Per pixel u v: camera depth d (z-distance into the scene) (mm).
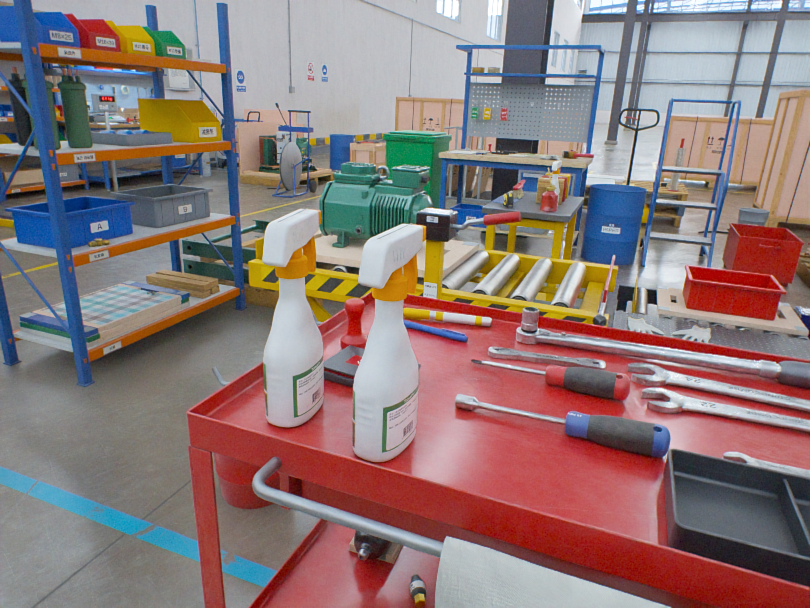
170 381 2490
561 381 720
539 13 4923
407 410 567
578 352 837
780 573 431
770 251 4157
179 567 1514
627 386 686
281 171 7101
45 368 2562
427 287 1498
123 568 1503
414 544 469
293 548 1592
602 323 1381
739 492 534
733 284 2655
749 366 768
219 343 2890
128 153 2440
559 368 728
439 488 505
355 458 569
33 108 2058
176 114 2816
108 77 7703
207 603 688
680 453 551
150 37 2488
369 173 1862
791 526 485
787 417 660
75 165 7060
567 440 614
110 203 2672
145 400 2328
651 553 446
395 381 540
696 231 6103
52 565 1504
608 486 541
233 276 3451
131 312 2669
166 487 1819
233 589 1452
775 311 2624
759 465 573
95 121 7552
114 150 2373
